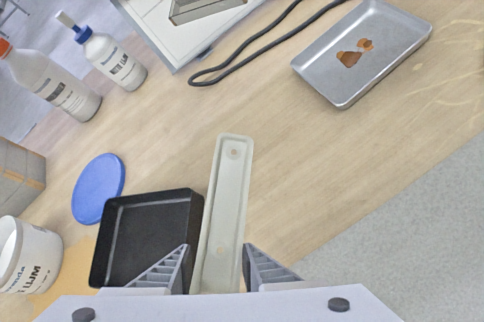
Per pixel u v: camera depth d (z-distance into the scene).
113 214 0.416
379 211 0.268
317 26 0.400
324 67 0.364
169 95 0.486
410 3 0.345
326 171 0.311
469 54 0.286
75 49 3.243
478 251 0.218
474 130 0.257
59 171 0.558
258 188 0.340
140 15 0.446
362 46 0.349
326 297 0.086
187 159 0.409
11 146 0.542
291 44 0.408
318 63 0.371
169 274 0.127
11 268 0.376
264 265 0.141
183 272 0.146
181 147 0.423
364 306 0.079
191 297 0.088
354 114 0.322
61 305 0.080
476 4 0.303
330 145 0.321
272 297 0.088
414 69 0.309
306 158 0.328
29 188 0.540
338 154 0.312
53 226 0.496
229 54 0.459
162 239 0.370
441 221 0.240
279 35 0.427
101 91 0.605
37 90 0.491
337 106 0.321
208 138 0.406
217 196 0.180
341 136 0.319
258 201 0.333
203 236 0.169
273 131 0.362
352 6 0.387
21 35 4.985
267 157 0.351
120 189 0.442
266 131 0.367
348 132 0.317
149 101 0.506
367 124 0.310
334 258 0.270
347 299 0.084
